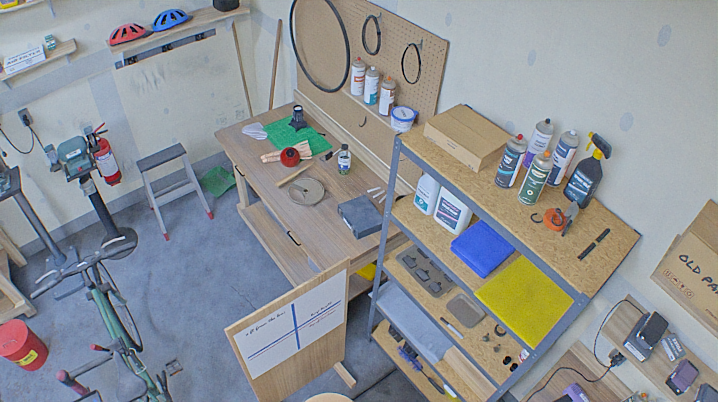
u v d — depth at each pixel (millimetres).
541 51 1352
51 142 2621
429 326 2276
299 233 2229
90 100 2663
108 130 2905
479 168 1438
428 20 1718
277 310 1700
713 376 1169
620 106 1191
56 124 2575
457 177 1431
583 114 1324
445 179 1442
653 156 1157
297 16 2505
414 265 2086
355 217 2245
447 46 1676
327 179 2517
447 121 1533
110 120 2869
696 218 1000
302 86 2846
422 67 1846
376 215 2262
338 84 2470
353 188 2477
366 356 2679
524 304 1520
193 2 2736
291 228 2251
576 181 1326
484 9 1463
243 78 3296
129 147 3119
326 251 2159
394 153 1617
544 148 1404
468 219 1711
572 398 1565
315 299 1853
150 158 2991
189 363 2549
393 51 1954
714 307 919
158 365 2512
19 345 2151
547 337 1320
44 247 3047
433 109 1911
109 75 2654
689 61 934
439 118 1543
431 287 2002
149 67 2833
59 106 2516
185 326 2731
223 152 3793
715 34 848
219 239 3266
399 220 1804
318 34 2407
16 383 2249
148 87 2927
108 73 2640
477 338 1834
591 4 1114
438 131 1507
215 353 2618
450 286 2021
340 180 2517
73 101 2573
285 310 1742
